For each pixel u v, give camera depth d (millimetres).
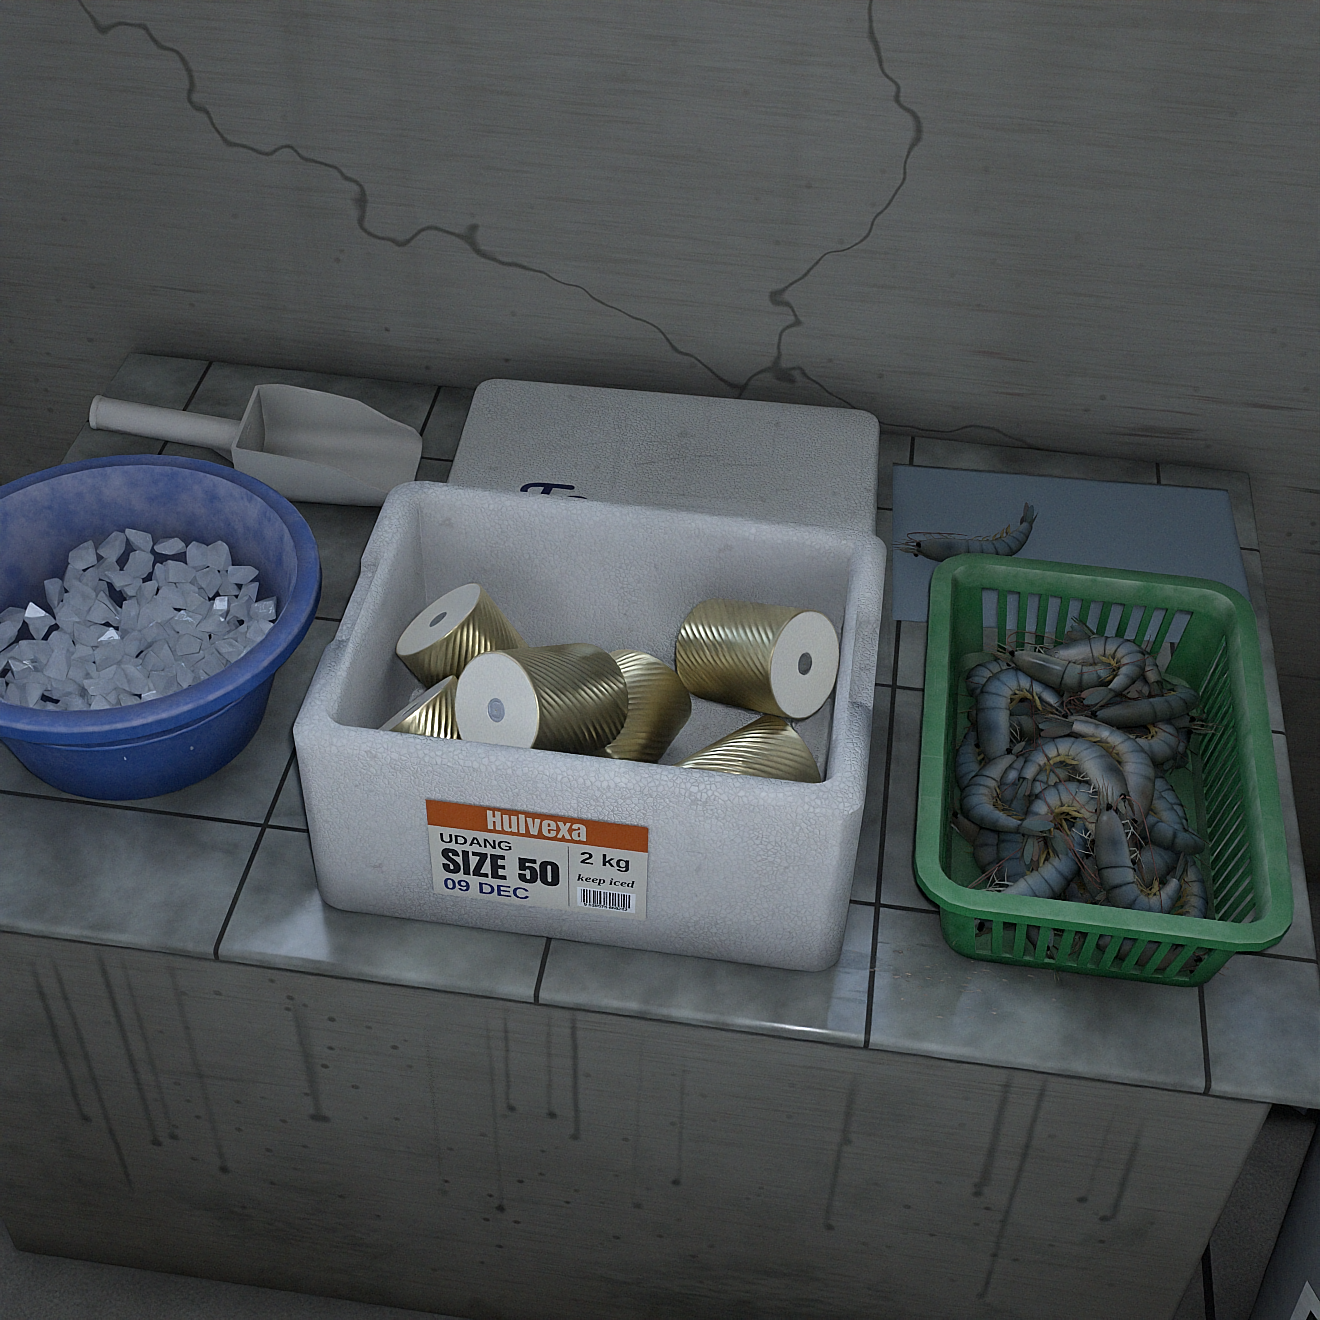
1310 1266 1274
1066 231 1384
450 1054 1220
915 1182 1245
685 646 1174
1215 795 1199
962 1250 1297
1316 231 1354
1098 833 1103
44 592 1282
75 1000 1240
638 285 1469
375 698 1154
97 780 1180
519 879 1096
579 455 1432
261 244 1495
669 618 1246
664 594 1231
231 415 1517
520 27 1334
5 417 1662
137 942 1131
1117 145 1331
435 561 1241
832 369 1497
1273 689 1315
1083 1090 1146
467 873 1099
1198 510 1460
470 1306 1463
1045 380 1477
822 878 1057
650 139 1380
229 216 1481
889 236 1408
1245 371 1445
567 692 1067
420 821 1074
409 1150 1312
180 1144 1353
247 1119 1315
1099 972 1118
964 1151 1211
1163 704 1199
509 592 1250
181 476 1273
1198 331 1426
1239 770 1166
